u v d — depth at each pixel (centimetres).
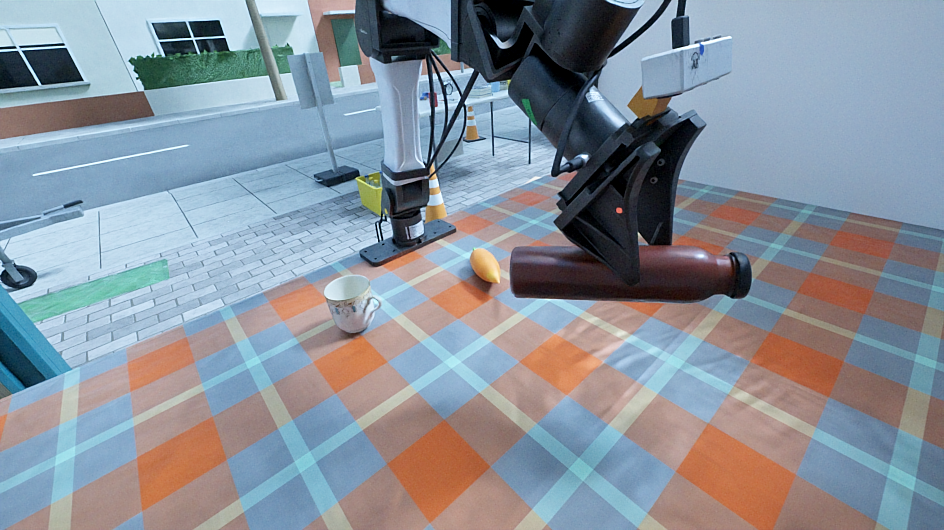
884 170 69.9
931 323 48.4
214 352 53.9
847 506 31.6
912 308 51.0
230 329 58.1
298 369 49.8
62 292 243.0
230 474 38.0
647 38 91.0
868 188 72.4
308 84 357.0
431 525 32.7
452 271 67.7
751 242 68.5
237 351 53.7
